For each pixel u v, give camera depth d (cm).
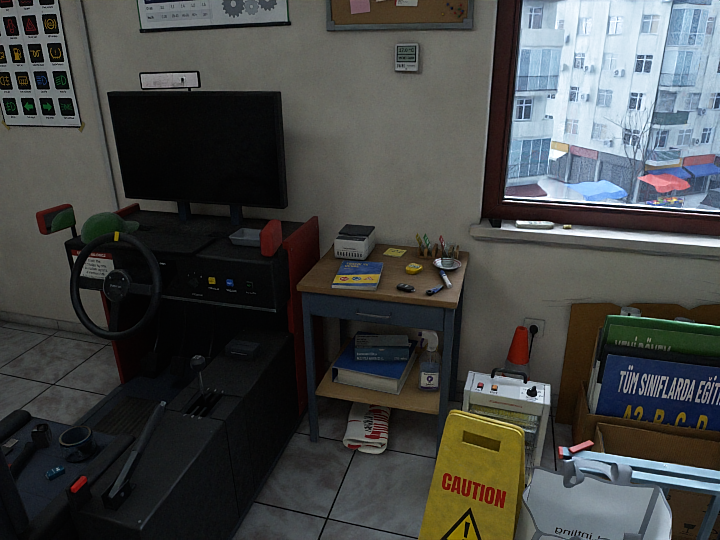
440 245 227.3
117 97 214.3
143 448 140.0
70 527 138.3
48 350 291.3
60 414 239.6
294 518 186.0
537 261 218.4
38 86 250.7
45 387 259.0
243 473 180.2
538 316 227.6
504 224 218.9
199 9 215.3
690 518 168.8
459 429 143.4
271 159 206.5
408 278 196.2
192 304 260.4
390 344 219.9
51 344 297.3
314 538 178.1
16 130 265.1
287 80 217.5
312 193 234.1
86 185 266.2
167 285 204.5
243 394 176.1
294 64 214.1
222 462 164.5
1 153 273.6
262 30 212.2
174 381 256.2
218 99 202.7
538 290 223.1
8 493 119.5
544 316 226.8
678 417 189.0
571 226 212.1
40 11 234.7
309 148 226.4
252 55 217.3
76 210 274.3
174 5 217.5
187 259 197.2
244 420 177.1
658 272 206.7
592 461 157.9
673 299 209.1
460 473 144.6
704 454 186.8
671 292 208.2
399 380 212.8
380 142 217.1
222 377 185.2
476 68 196.3
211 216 240.0
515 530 169.3
